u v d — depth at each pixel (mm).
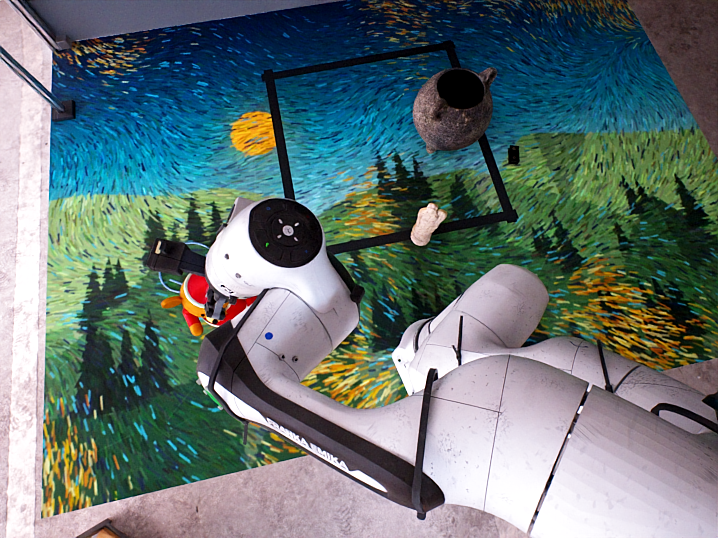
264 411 294
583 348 404
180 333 868
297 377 348
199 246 931
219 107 1052
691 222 963
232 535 1452
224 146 1015
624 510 186
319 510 1480
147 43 1117
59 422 810
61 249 925
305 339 347
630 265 927
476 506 242
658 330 881
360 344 865
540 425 217
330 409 275
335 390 834
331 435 260
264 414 295
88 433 804
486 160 1010
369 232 946
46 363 845
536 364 257
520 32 1143
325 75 1089
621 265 927
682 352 866
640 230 955
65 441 799
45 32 1046
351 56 1110
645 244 944
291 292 367
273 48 1116
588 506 194
